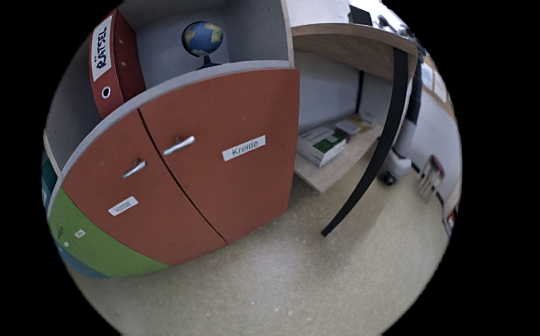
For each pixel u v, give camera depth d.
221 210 0.399
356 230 0.578
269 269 0.536
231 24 0.301
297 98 0.297
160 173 0.232
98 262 0.184
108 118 0.126
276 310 0.358
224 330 0.268
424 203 0.406
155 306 0.302
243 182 0.375
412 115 0.360
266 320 0.317
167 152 0.184
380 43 0.078
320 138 0.742
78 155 0.094
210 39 0.219
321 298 0.355
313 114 0.991
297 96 0.293
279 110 0.294
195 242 0.438
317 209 0.748
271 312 0.352
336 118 1.214
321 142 0.709
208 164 0.284
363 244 0.498
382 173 0.833
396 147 0.619
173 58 0.348
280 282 0.475
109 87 0.118
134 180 0.203
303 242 0.616
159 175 0.233
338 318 0.217
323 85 0.852
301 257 0.556
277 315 0.334
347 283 0.368
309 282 0.443
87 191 0.125
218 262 0.583
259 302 0.404
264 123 0.296
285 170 0.448
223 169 0.313
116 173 0.170
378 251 0.420
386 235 0.464
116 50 0.079
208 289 0.462
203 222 0.390
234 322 0.314
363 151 0.763
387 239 0.441
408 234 0.359
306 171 0.699
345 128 0.827
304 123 0.998
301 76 0.718
